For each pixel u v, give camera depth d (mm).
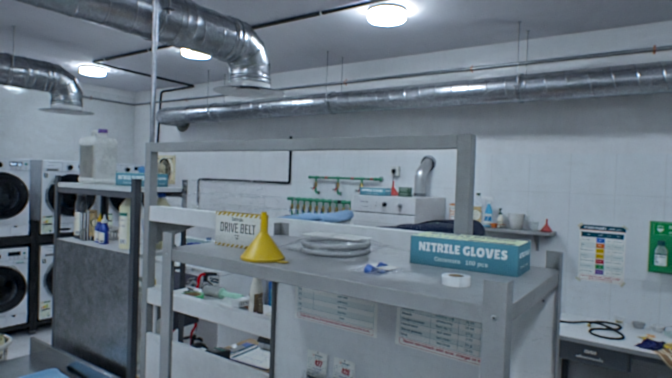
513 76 3539
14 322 5223
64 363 2377
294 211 5266
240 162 5765
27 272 5311
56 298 2558
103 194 2299
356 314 1392
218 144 1837
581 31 3625
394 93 4065
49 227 5478
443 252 1068
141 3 2327
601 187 3560
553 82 3344
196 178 6232
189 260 1160
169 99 6563
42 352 2511
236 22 2854
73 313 2454
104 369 2284
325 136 5036
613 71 3144
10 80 4018
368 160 4723
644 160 3406
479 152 4096
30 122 5908
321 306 1465
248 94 3256
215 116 5390
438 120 4311
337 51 4426
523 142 3888
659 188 3355
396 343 1317
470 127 4141
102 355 2295
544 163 3789
